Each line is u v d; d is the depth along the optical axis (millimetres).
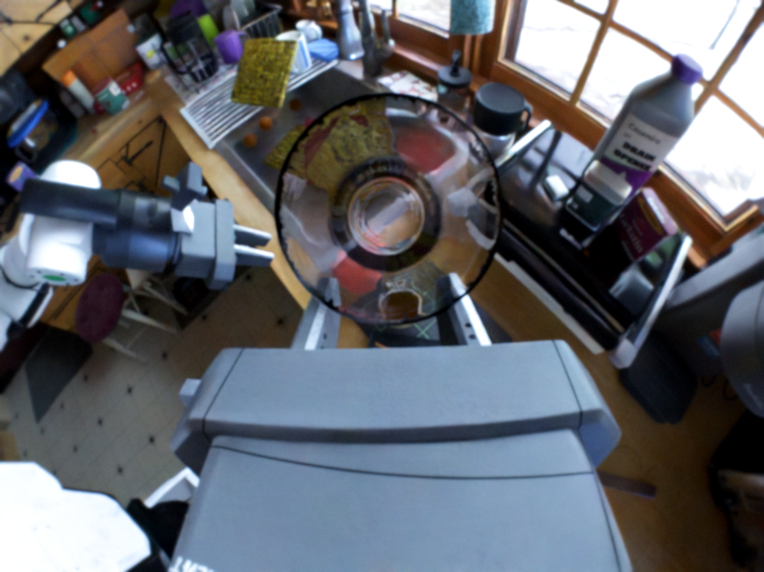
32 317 322
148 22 949
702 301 330
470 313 106
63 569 154
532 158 470
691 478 359
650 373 434
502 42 545
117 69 1007
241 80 758
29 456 1372
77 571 165
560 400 58
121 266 280
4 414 1443
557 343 72
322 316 108
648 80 258
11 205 904
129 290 1403
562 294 393
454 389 64
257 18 797
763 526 218
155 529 360
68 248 224
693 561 299
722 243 404
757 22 160
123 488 1281
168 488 482
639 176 354
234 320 1559
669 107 249
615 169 369
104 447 1371
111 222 238
